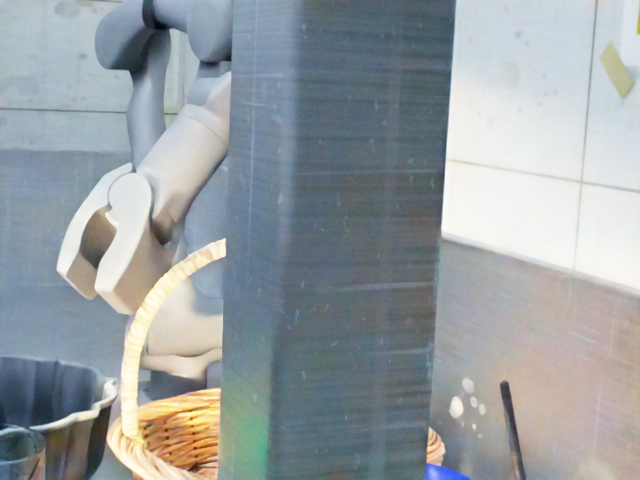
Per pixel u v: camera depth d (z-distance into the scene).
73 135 1.920
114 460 1.071
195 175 1.044
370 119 0.214
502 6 0.953
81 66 1.907
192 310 1.182
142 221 0.998
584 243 0.847
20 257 1.895
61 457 0.904
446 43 0.218
